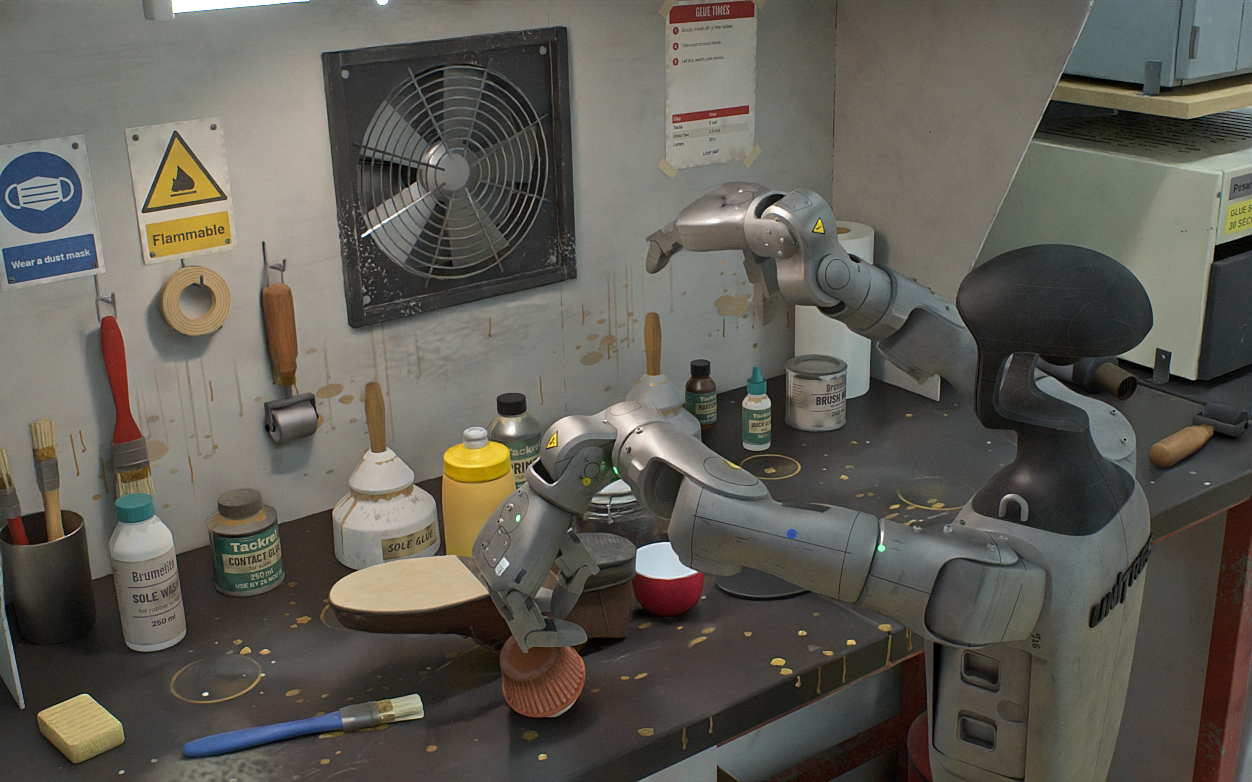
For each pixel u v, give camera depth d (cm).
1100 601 108.6
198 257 151.5
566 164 173.6
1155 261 197.2
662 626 141.7
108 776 121.2
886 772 258.2
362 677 134.5
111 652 140.1
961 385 131.8
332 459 167.4
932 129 185.2
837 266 124.9
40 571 138.8
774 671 133.4
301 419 159.2
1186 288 194.2
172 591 139.4
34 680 135.7
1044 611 106.6
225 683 134.2
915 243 192.2
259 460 162.0
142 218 146.7
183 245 149.9
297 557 157.9
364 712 126.5
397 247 164.3
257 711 129.7
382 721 126.5
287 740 125.3
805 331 196.1
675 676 133.1
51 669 137.5
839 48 195.5
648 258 139.5
